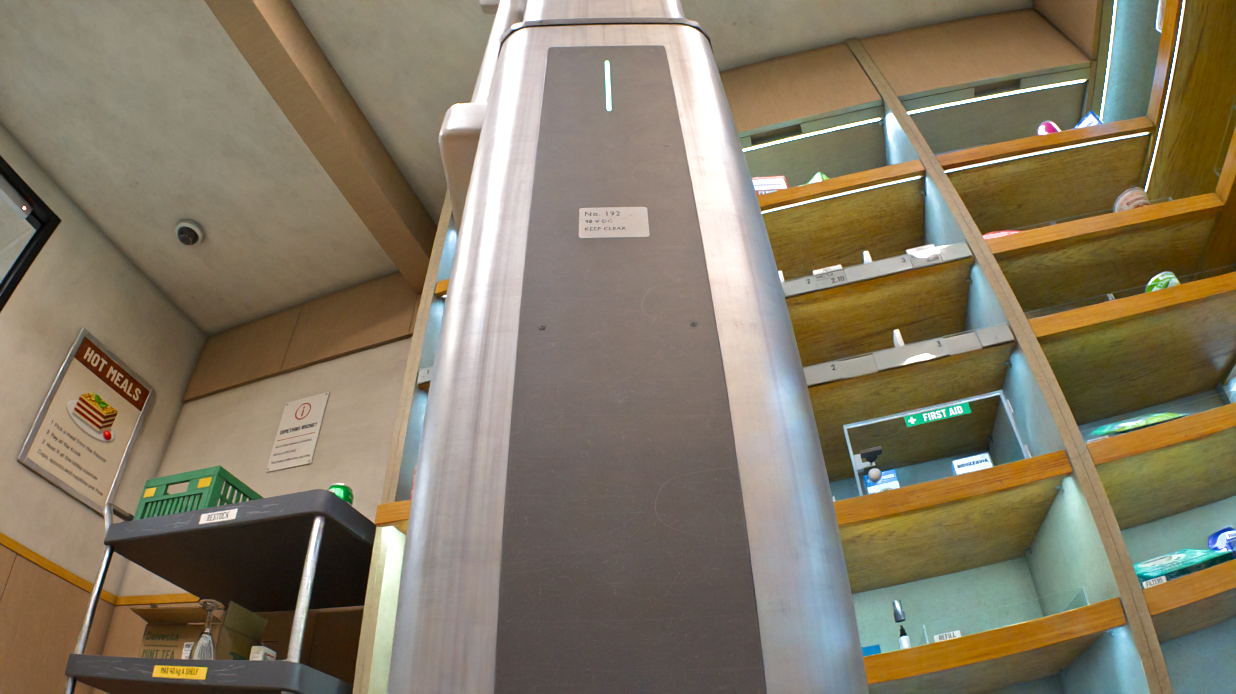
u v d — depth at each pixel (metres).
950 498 0.992
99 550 2.058
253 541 1.366
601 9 0.724
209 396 2.586
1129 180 1.424
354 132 1.963
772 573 0.301
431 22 1.804
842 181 1.489
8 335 1.848
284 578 1.538
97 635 1.943
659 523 0.315
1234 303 1.032
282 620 1.787
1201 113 1.241
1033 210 1.522
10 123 1.871
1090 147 1.359
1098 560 0.875
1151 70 1.484
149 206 2.250
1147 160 1.358
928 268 1.269
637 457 0.338
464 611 0.291
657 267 0.422
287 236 2.420
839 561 0.315
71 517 1.975
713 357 0.377
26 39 1.638
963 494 0.988
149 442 2.406
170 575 1.572
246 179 2.199
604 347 0.382
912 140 1.493
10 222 2.652
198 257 2.473
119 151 2.042
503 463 0.339
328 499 1.274
